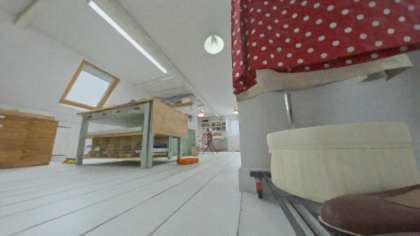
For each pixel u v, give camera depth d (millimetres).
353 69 367
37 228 350
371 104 507
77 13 1630
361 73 357
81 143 1911
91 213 428
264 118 646
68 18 1689
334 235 160
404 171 204
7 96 1979
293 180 287
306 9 251
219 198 534
